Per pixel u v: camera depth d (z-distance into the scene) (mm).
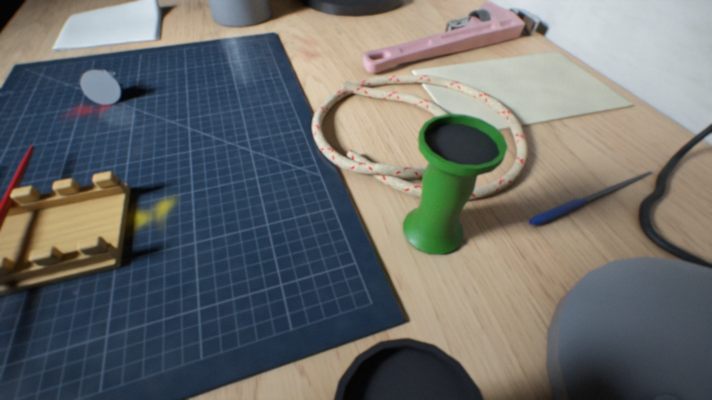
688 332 174
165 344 186
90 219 233
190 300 202
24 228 227
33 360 179
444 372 108
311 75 379
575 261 228
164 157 283
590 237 241
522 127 323
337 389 100
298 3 516
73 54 401
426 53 395
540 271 222
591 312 183
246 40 426
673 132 322
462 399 103
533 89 363
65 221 231
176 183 264
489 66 394
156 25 451
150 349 184
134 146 292
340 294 206
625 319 179
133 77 364
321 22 472
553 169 286
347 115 331
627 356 166
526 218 251
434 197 196
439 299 209
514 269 223
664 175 274
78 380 173
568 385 165
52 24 454
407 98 340
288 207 250
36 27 447
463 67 392
